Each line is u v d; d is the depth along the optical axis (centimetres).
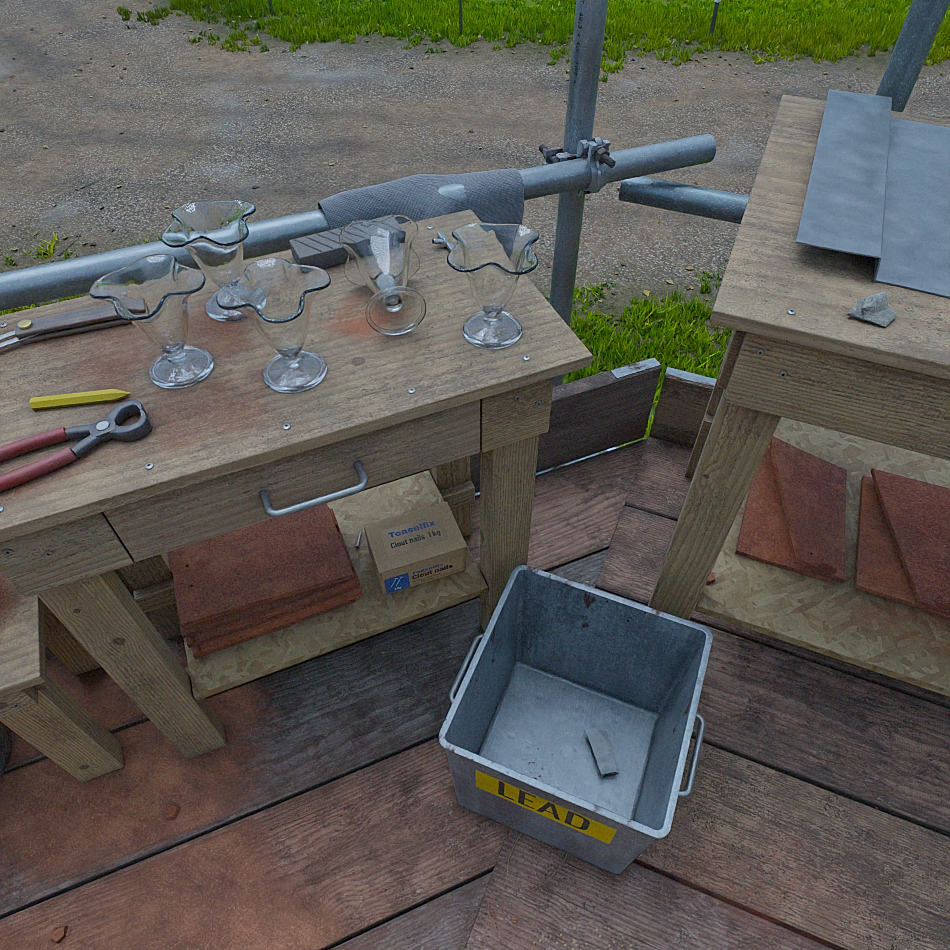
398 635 136.6
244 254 103.9
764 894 107.4
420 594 119.5
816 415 77.8
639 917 105.6
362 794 117.4
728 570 119.8
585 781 118.1
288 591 109.5
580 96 113.9
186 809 115.9
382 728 124.7
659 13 1109.2
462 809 115.7
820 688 128.9
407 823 114.4
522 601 117.4
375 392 78.9
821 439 139.7
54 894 108.6
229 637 111.6
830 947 105.1
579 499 158.4
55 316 85.8
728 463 90.8
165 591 122.6
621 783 117.9
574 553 148.8
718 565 120.5
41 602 96.9
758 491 129.6
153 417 76.5
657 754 112.2
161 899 107.4
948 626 112.5
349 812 115.5
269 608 111.3
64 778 119.2
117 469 71.6
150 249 99.3
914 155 93.8
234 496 78.0
